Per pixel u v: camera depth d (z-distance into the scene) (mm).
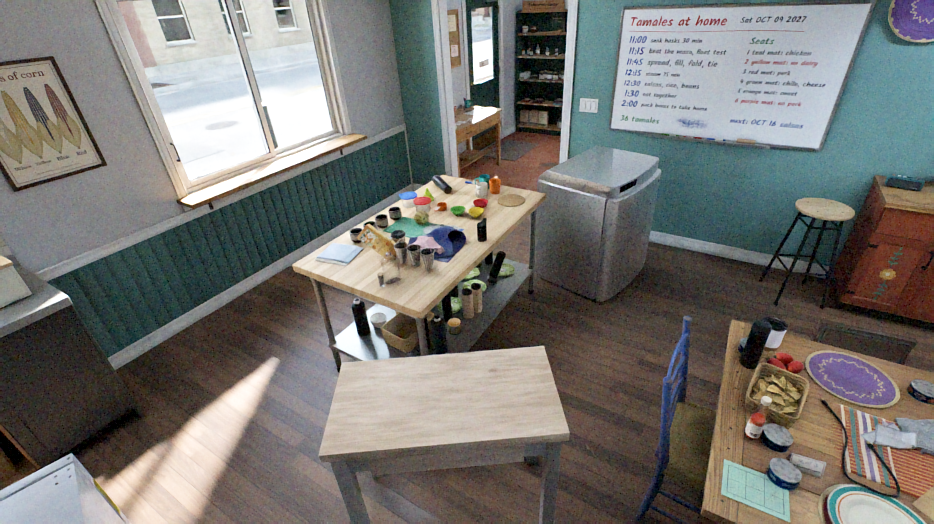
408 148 5175
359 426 1645
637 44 3434
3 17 2222
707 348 2923
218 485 2266
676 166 3719
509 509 2090
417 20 4343
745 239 3704
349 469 1660
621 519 2026
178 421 2627
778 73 3067
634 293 3472
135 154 2848
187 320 3381
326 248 2584
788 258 3592
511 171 5879
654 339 3021
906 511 1272
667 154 3711
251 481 2276
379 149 4765
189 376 2940
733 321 2038
